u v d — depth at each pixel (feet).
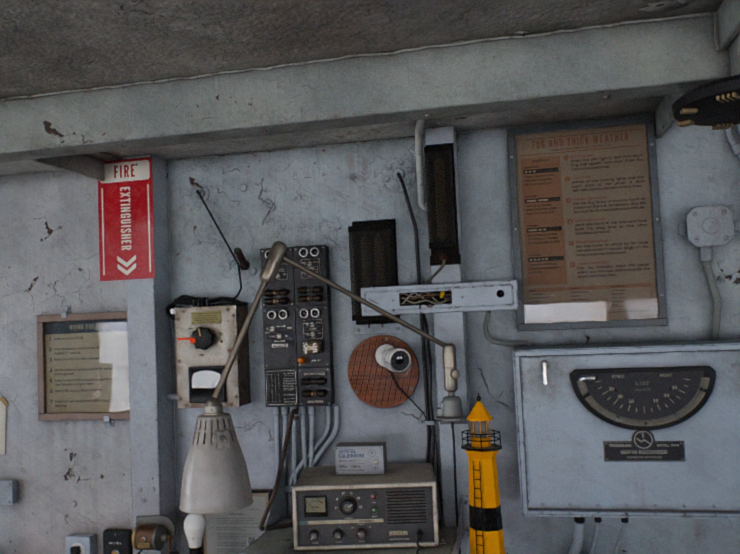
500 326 6.694
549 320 6.584
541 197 6.651
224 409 7.234
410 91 4.661
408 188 6.941
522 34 4.485
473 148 6.826
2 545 7.697
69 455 7.578
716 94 3.932
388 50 4.683
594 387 5.892
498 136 6.781
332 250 7.073
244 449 7.169
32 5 3.815
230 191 7.332
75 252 7.677
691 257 6.369
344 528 5.865
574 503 5.918
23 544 7.644
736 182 6.320
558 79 4.464
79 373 7.578
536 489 5.987
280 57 4.723
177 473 7.309
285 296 6.999
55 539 7.566
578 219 6.572
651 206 6.437
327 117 4.774
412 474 6.172
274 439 7.108
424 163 6.919
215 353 6.950
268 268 5.863
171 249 7.441
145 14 3.985
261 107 4.875
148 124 5.050
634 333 6.440
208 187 7.386
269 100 4.865
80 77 4.933
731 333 6.270
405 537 5.840
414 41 4.549
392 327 6.900
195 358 6.992
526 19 4.282
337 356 7.012
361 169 7.049
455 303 6.351
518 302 6.360
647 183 6.459
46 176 7.796
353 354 6.913
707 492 5.709
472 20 4.262
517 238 6.645
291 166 7.205
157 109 5.040
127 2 3.828
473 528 5.859
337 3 3.952
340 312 7.026
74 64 4.687
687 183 6.405
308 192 7.154
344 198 7.072
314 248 6.916
